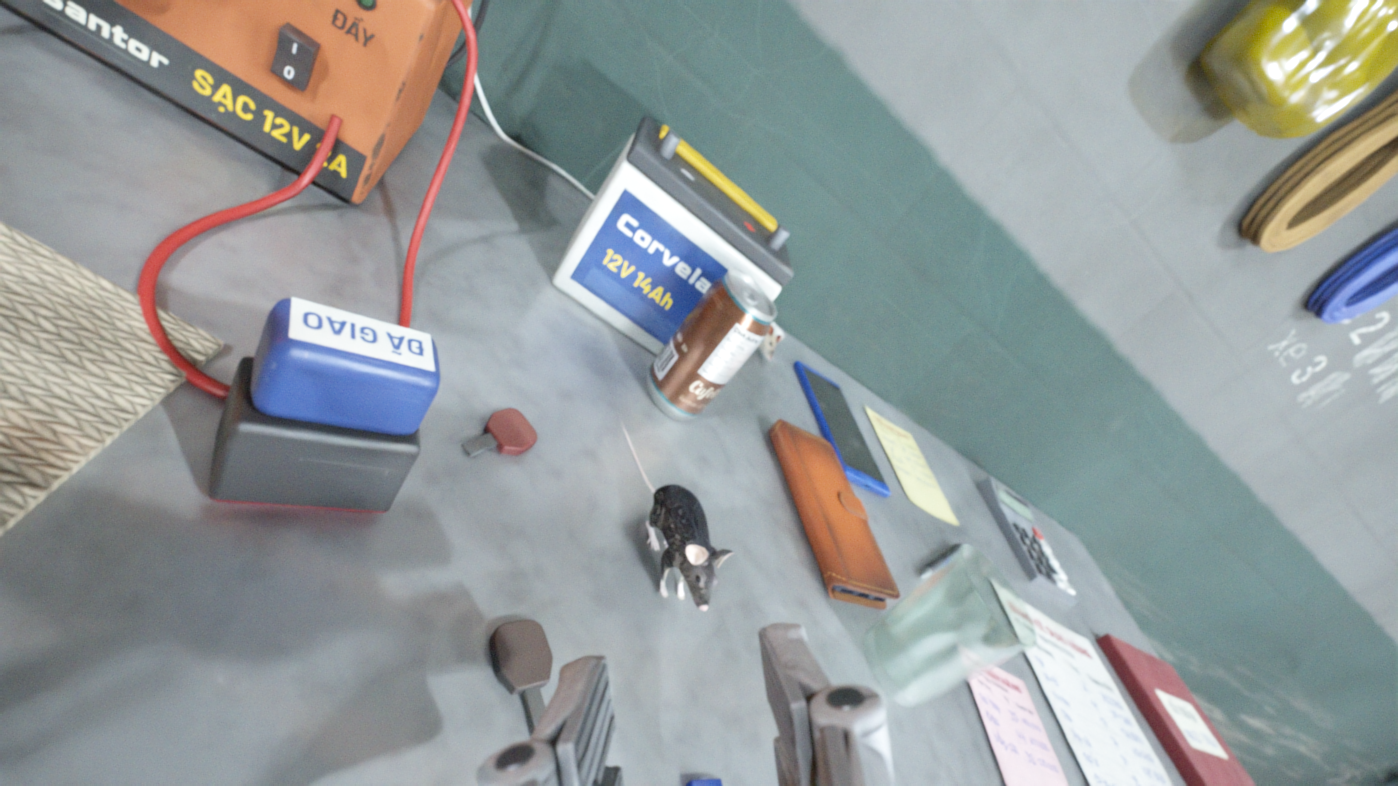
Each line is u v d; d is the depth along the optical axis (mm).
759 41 575
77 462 195
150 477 209
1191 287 813
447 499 283
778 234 463
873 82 609
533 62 562
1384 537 1267
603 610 302
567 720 138
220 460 202
